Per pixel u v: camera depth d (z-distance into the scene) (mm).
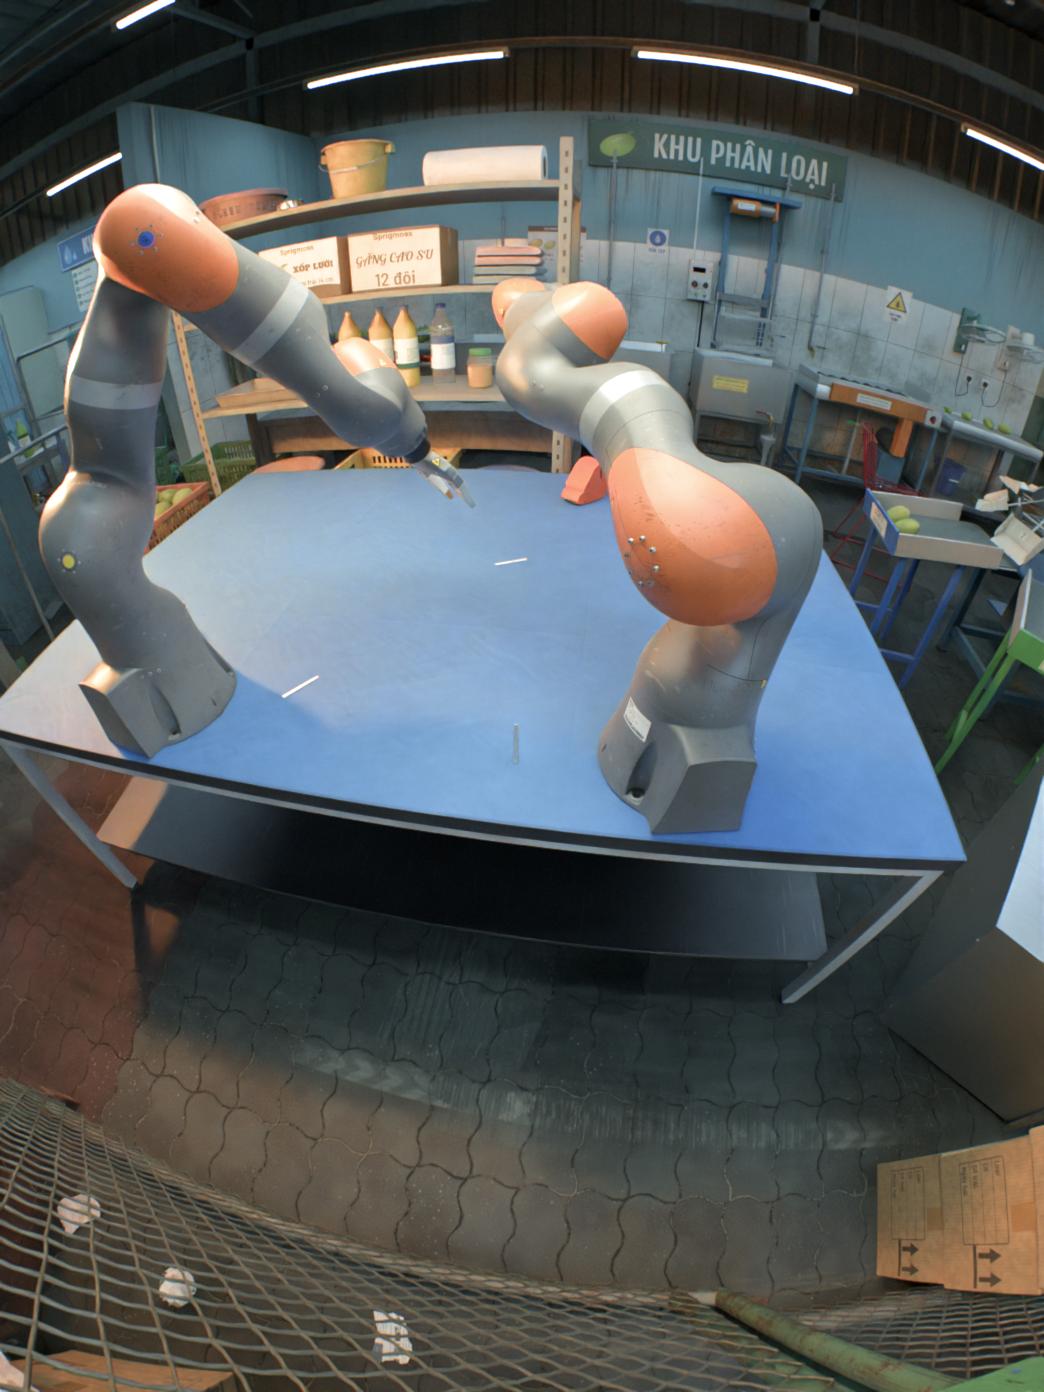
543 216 2977
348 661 980
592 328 642
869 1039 1099
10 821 1488
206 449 1790
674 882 1205
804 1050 1101
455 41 2046
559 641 1023
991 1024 844
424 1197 888
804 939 1088
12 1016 1020
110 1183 786
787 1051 1104
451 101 2402
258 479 1709
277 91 2269
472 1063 1111
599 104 2349
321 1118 994
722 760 618
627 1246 813
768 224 2736
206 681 849
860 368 3310
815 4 1387
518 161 1113
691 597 505
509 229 3072
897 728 870
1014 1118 834
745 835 722
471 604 1109
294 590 1160
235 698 909
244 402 1692
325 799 767
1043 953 722
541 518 1406
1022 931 764
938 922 1223
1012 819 1116
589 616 1083
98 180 2598
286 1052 1097
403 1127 997
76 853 1430
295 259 1321
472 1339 664
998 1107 872
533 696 916
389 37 1999
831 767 808
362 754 822
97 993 1126
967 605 2050
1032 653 1215
